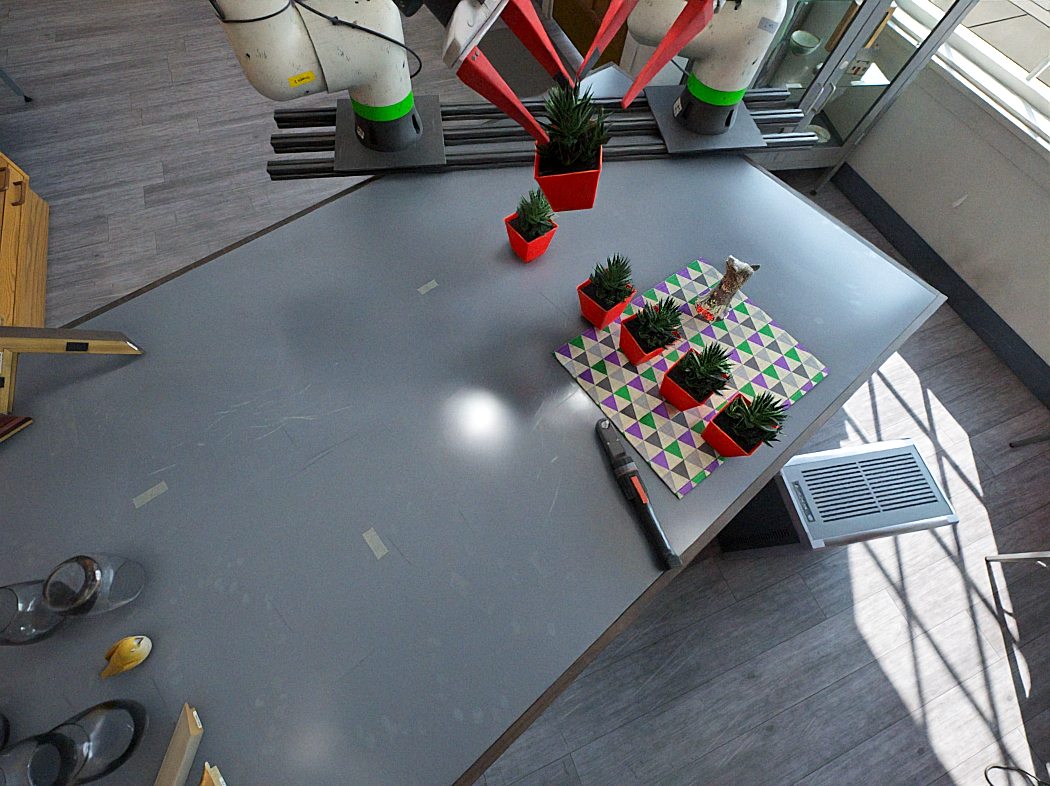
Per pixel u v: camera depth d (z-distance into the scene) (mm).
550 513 696
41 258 1872
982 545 1552
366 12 769
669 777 1246
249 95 2409
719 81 943
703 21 439
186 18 2686
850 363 835
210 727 567
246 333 810
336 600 633
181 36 2608
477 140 1040
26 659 589
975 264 1861
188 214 2039
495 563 662
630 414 768
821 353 842
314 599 633
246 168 2177
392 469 716
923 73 1808
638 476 693
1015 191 1677
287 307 837
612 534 687
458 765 561
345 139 984
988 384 1828
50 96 2341
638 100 1095
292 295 849
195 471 702
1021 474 1669
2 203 1724
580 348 820
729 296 807
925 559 1524
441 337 823
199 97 2385
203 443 721
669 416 769
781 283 909
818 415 787
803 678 1361
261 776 549
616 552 676
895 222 2086
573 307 863
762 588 1464
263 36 717
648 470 732
